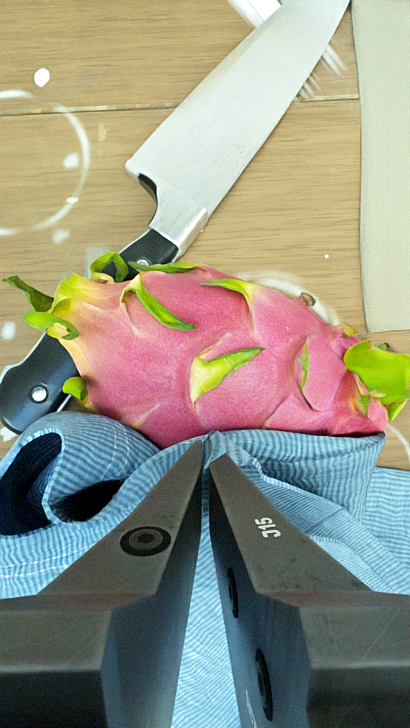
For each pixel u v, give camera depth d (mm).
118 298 167
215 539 106
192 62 239
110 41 239
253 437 145
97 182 232
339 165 234
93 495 206
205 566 144
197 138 225
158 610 71
